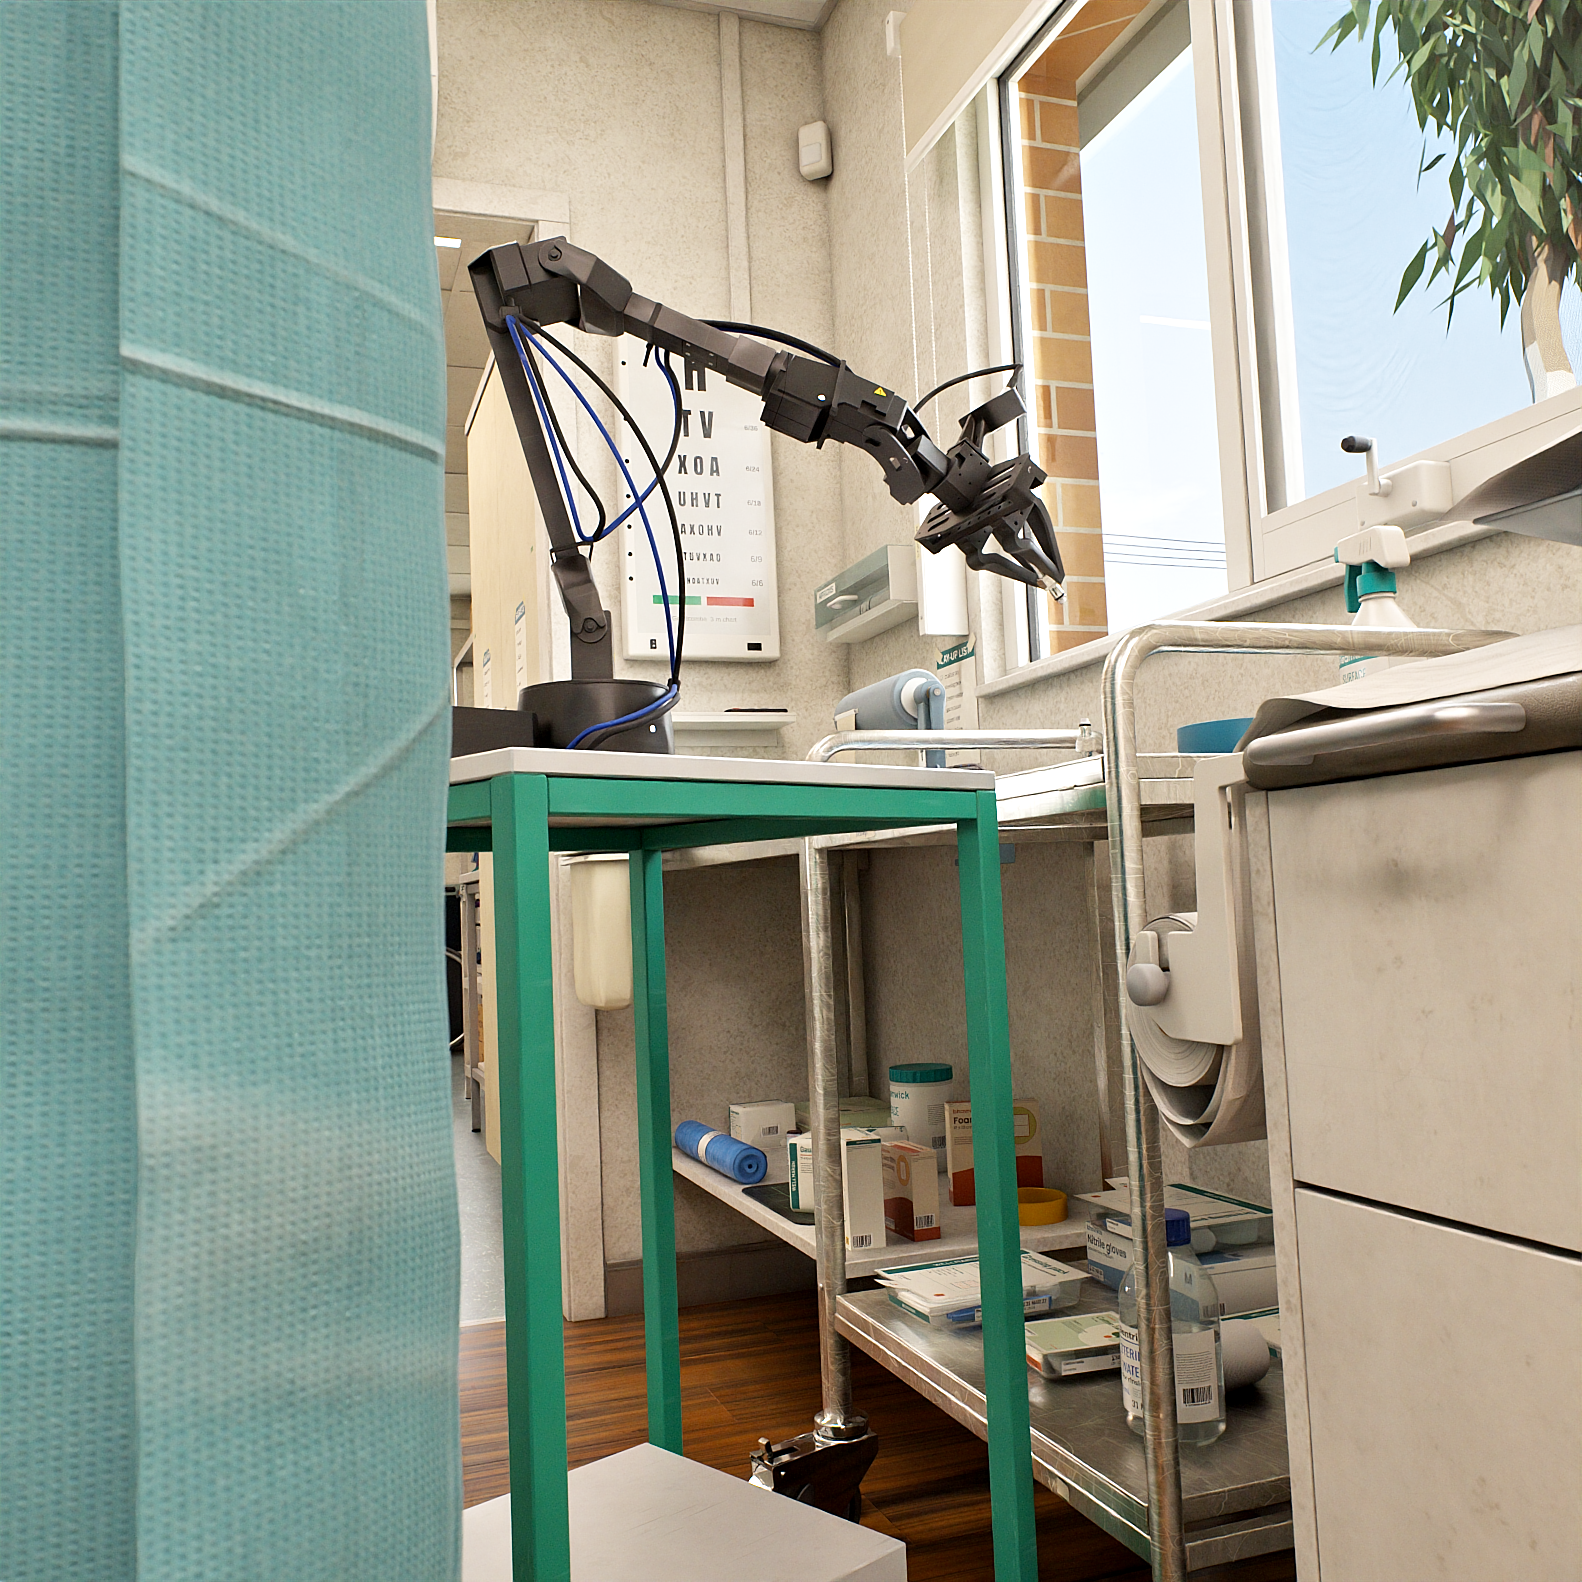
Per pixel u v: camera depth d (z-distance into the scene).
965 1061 2.475
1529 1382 0.613
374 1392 0.260
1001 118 2.426
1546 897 0.601
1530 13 1.387
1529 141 1.391
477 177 2.784
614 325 1.217
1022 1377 1.139
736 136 2.957
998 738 1.804
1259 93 1.771
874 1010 2.857
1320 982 0.733
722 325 1.259
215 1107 0.238
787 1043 2.845
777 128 3.006
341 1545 0.250
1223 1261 1.494
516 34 2.834
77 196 0.287
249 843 0.252
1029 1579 1.125
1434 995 0.660
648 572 2.777
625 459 2.781
